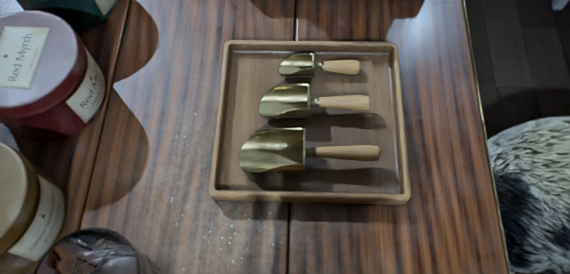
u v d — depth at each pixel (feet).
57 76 1.583
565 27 5.688
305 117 1.734
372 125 1.769
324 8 2.041
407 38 1.968
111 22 2.020
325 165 1.702
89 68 1.715
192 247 1.603
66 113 1.679
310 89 1.840
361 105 1.725
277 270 1.567
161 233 1.625
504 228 3.918
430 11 2.027
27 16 1.693
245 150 1.726
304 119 1.783
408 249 1.593
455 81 1.875
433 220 1.635
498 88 5.339
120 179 1.712
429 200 1.665
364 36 1.975
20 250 1.465
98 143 1.786
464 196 1.671
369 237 1.611
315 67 1.831
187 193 1.686
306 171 1.693
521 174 3.595
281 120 1.783
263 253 1.592
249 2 2.060
